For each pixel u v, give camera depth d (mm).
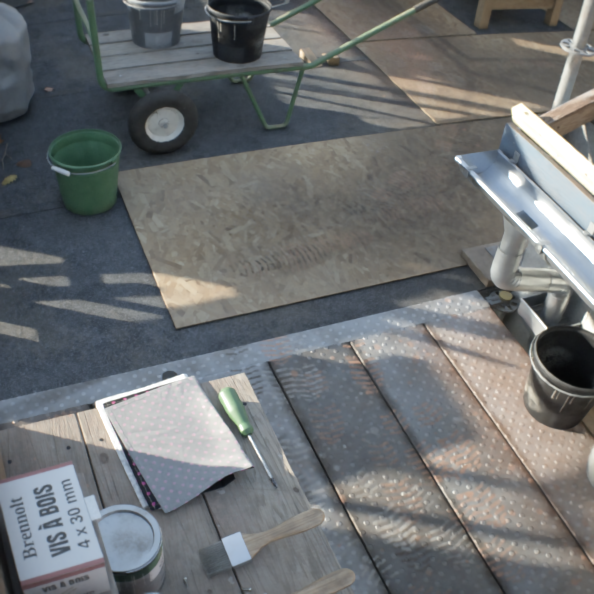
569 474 2346
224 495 1222
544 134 2211
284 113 3813
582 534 2185
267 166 3431
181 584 1100
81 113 3657
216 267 2900
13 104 3468
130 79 3209
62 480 849
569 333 2507
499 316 3000
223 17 3226
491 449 2397
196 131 3615
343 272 2946
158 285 2799
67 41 4241
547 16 5112
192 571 1117
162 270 2860
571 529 2197
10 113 3501
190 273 2862
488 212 3334
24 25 3370
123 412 1312
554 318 2659
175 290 2787
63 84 3861
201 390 1364
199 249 2967
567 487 2309
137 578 1007
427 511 2210
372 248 3070
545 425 2483
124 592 1026
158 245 2963
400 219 3230
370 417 2453
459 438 2420
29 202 3107
